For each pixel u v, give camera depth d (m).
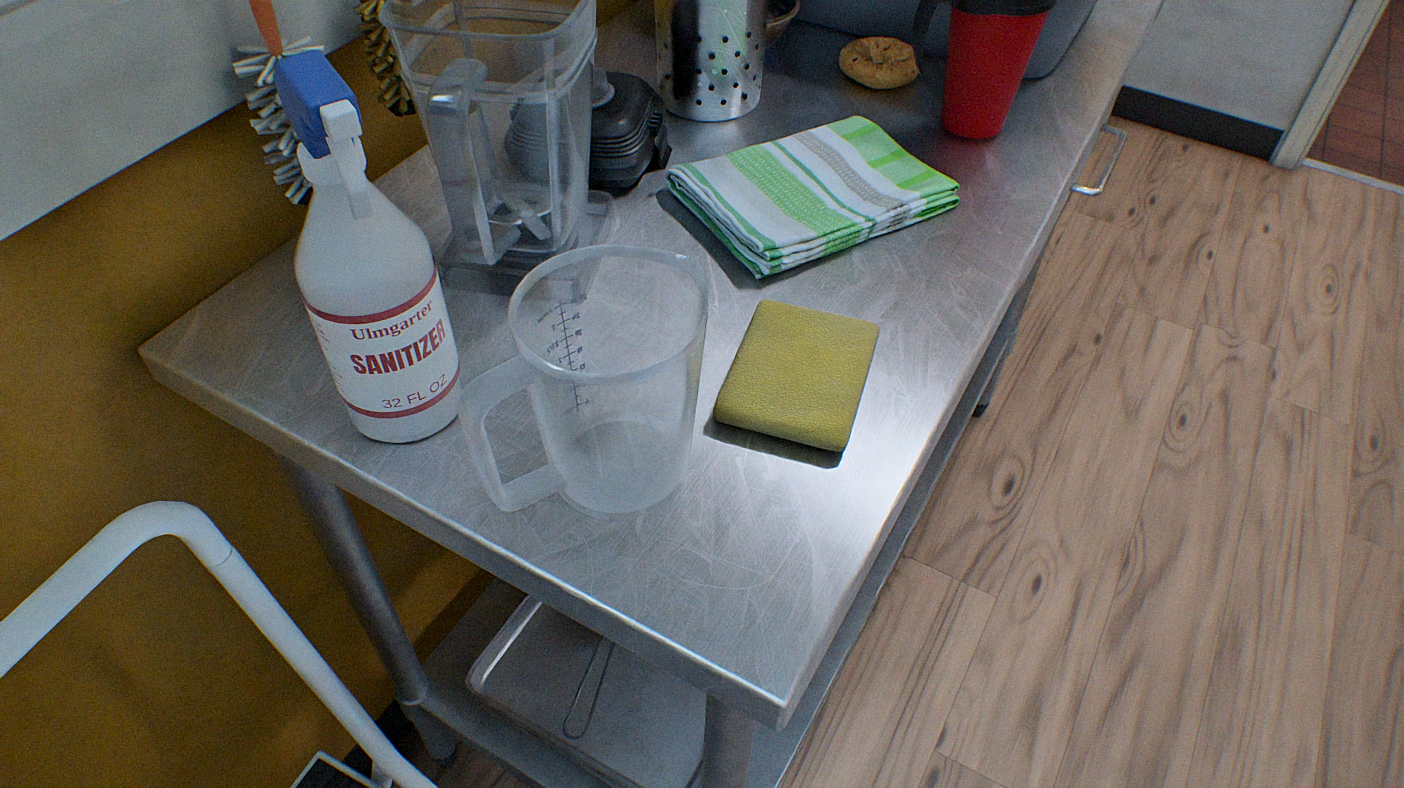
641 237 0.823
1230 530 1.695
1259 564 1.645
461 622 1.279
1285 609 1.581
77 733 0.842
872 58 1.006
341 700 0.764
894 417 0.681
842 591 0.580
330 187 0.527
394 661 1.113
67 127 0.612
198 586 0.912
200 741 1.001
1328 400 1.928
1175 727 1.434
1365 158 2.593
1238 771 1.386
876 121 0.965
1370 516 1.720
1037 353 2.011
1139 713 1.450
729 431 0.669
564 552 0.596
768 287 0.779
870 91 1.008
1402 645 1.534
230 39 0.695
